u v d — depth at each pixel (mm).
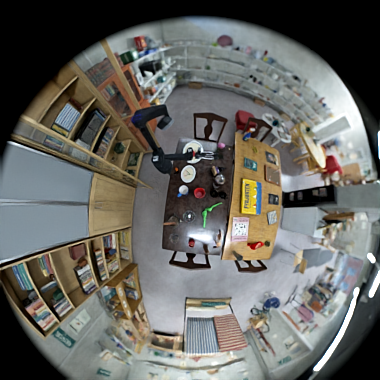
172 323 2014
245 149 927
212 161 938
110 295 951
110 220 1064
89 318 461
